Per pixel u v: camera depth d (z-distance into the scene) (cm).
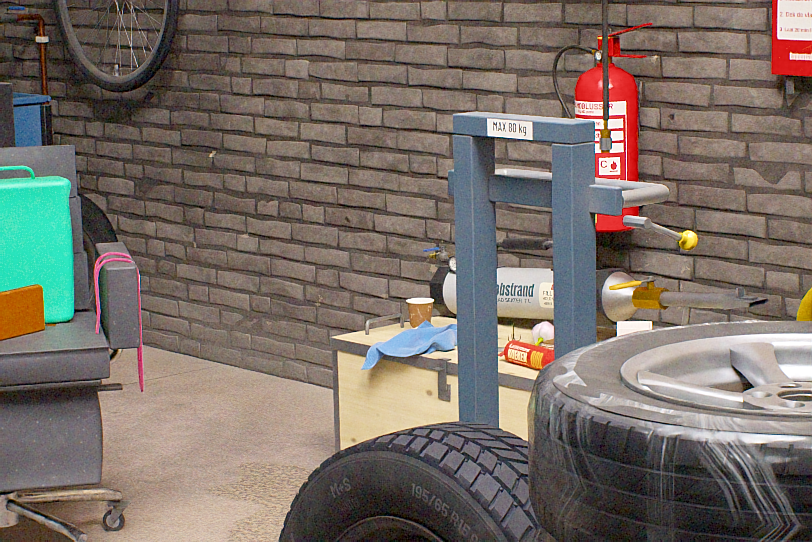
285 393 625.6
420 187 587.3
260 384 638.5
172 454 557.5
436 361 494.6
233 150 649.9
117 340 456.3
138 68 665.4
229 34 643.7
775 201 494.2
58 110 721.6
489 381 309.6
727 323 259.5
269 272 644.5
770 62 490.1
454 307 539.6
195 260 672.5
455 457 284.0
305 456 552.1
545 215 552.2
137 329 456.9
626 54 523.8
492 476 282.1
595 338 294.5
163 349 693.1
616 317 501.6
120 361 676.6
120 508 486.4
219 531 486.5
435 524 284.0
